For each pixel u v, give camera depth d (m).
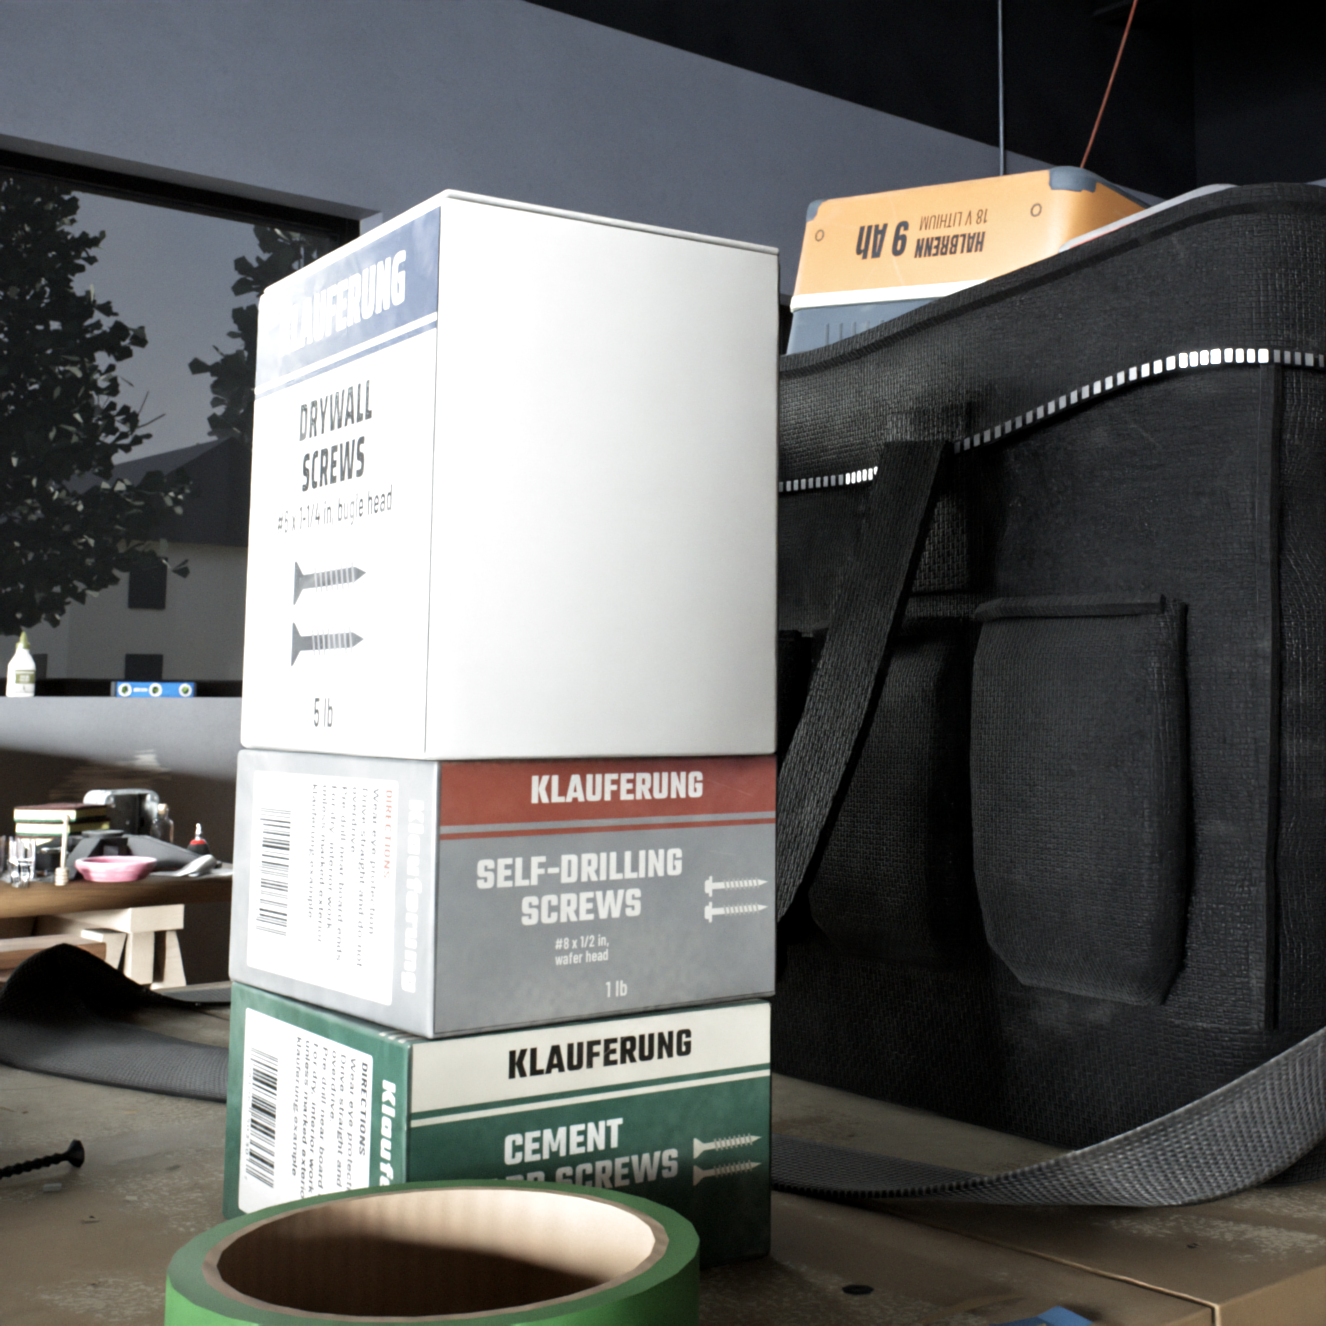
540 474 0.414
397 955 0.404
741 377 0.449
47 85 4.793
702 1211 0.426
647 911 0.429
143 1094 0.616
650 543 0.429
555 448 0.417
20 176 4.927
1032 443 0.558
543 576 0.412
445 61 5.637
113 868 2.907
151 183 5.103
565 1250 0.355
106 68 4.905
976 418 0.564
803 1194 0.492
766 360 0.454
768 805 0.454
